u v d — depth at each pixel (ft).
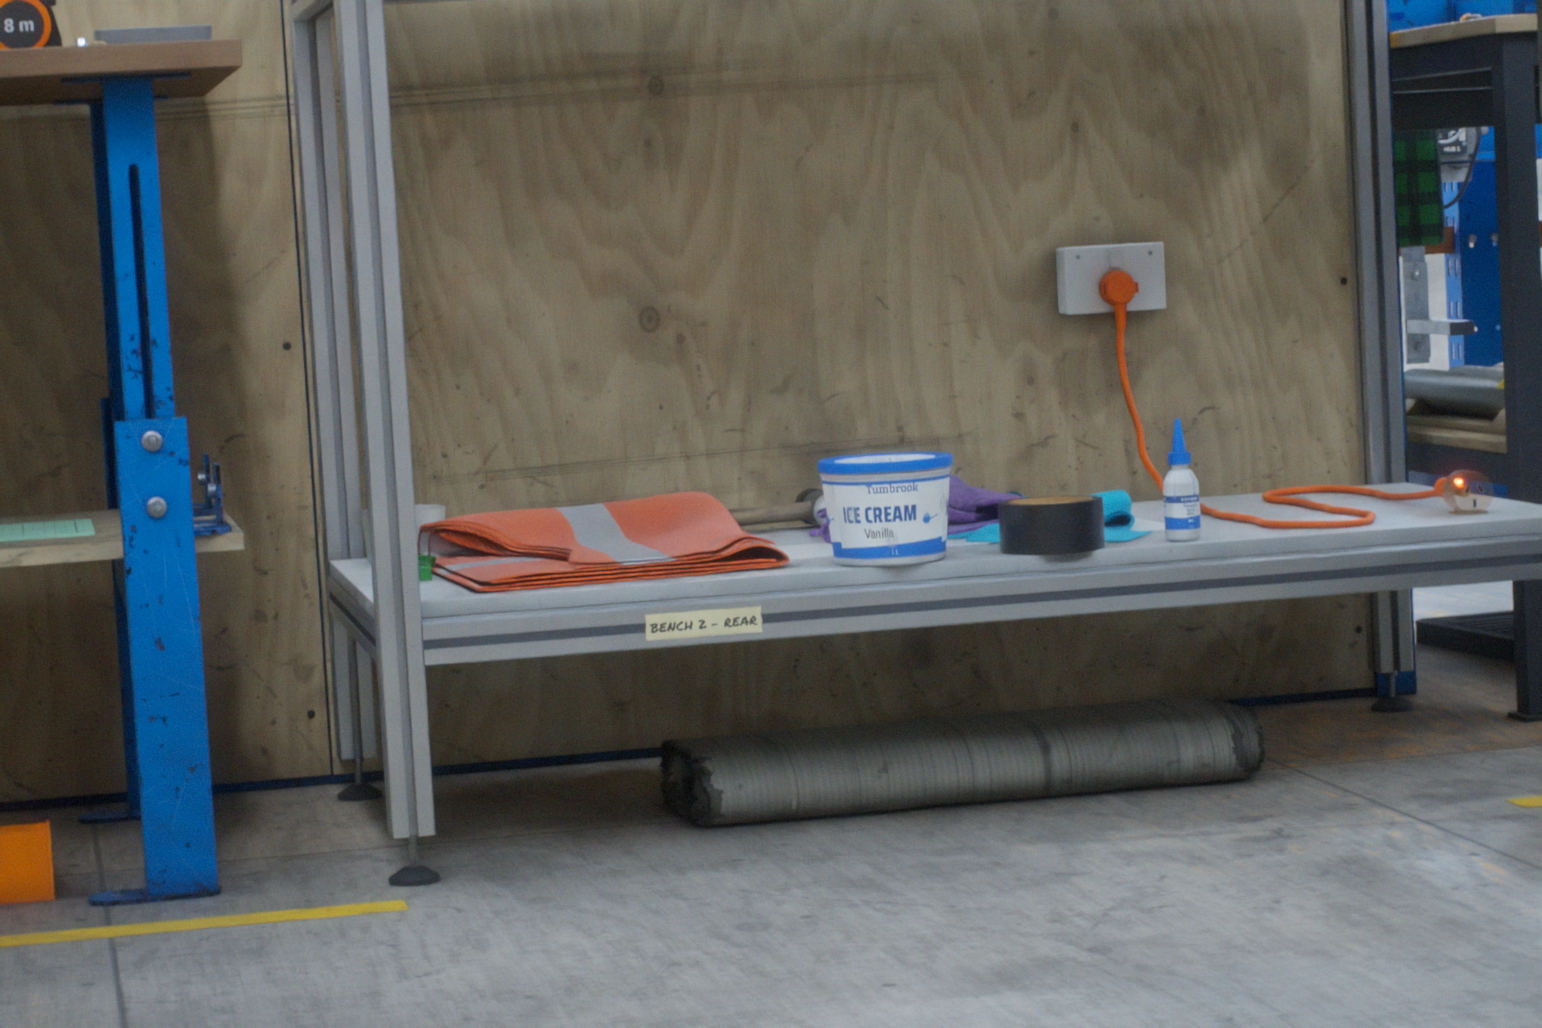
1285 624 13.947
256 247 13.092
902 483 11.464
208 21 13.007
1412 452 14.173
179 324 13.056
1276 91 13.802
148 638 11.077
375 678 13.277
